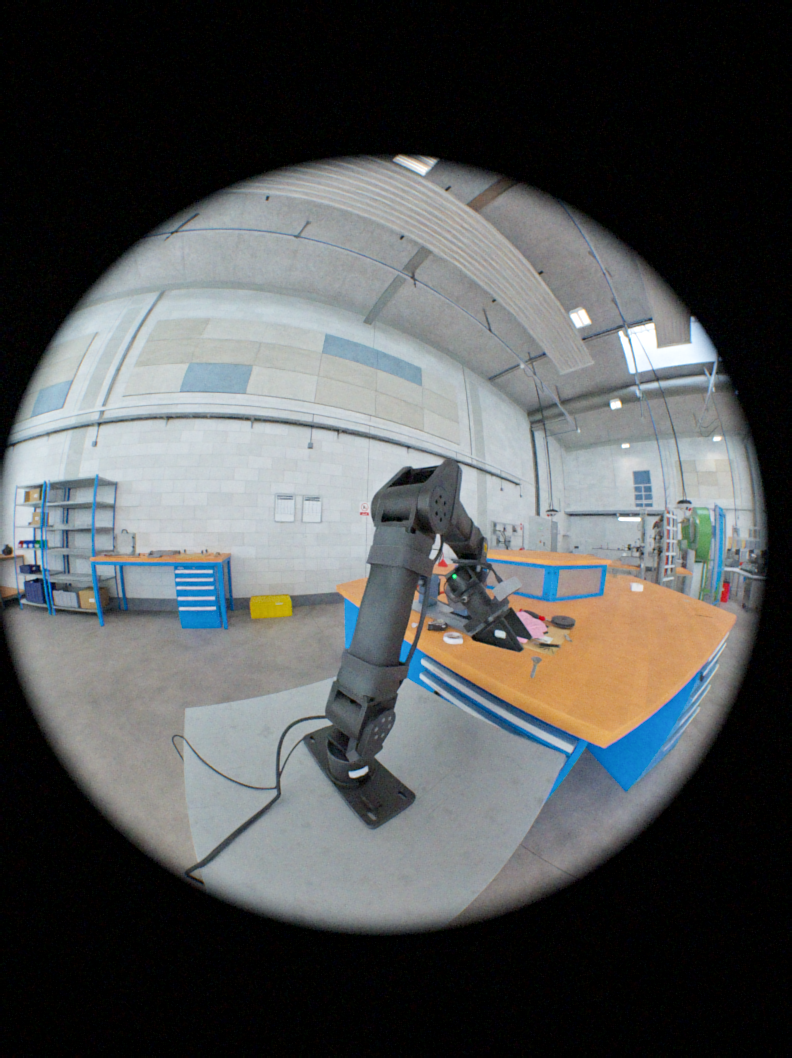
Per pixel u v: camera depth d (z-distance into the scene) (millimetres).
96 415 1457
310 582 3638
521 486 6826
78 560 1546
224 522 2925
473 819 130
